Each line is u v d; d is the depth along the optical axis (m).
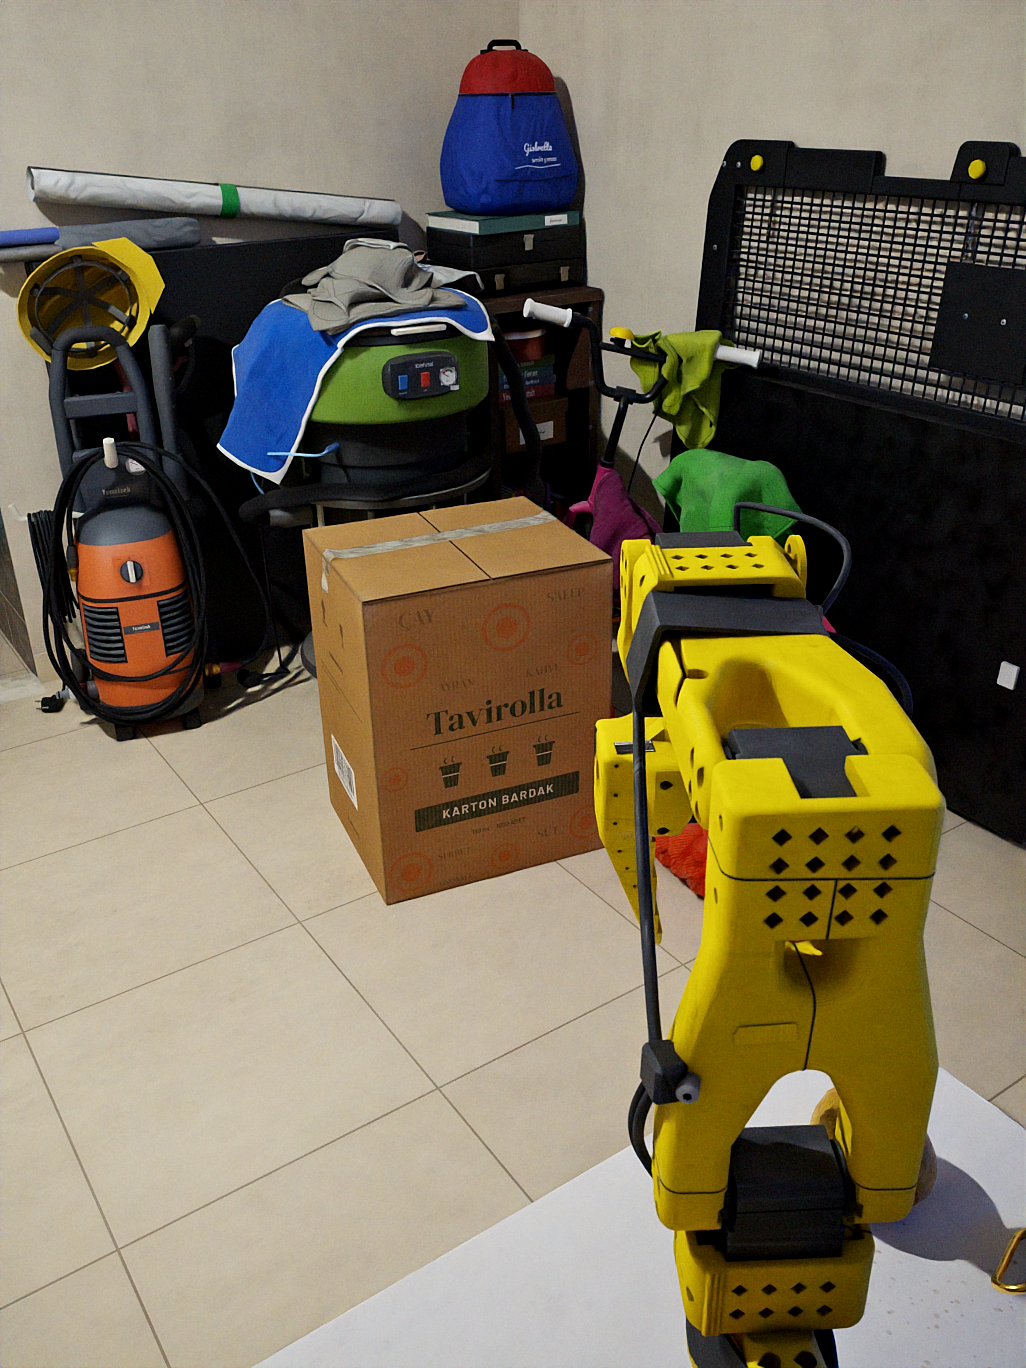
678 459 2.453
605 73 2.852
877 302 2.380
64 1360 1.401
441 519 2.234
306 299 2.402
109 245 2.455
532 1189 1.604
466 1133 1.691
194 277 2.756
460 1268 0.486
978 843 2.300
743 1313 0.336
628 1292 0.475
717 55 2.551
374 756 2.017
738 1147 0.330
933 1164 0.492
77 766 2.630
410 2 2.891
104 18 2.540
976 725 2.271
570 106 2.989
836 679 0.332
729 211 2.588
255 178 2.839
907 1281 0.477
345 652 2.061
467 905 2.159
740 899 0.274
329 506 2.489
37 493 2.825
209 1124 1.715
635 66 2.763
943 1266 0.482
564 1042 1.847
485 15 3.008
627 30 2.753
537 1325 0.463
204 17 2.648
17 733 2.770
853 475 2.395
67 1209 1.590
